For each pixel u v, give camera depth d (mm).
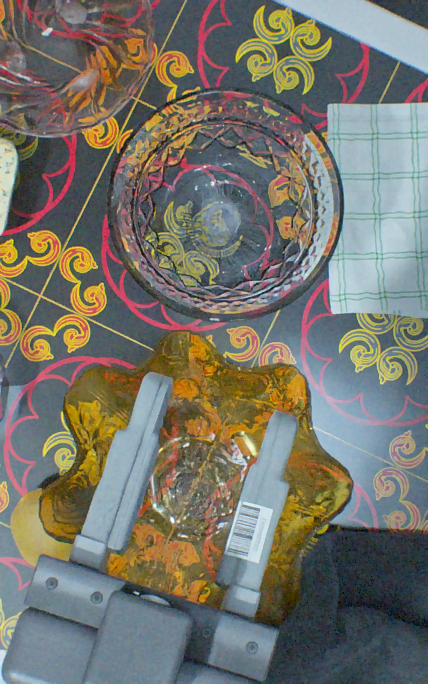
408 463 842
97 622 431
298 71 850
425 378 844
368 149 844
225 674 428
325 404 843
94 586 435
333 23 855
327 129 849
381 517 841
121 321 842
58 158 845
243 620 433
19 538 799
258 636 431
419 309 842
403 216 843
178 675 426
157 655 407
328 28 851
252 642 431
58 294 842
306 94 850
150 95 848
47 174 845
